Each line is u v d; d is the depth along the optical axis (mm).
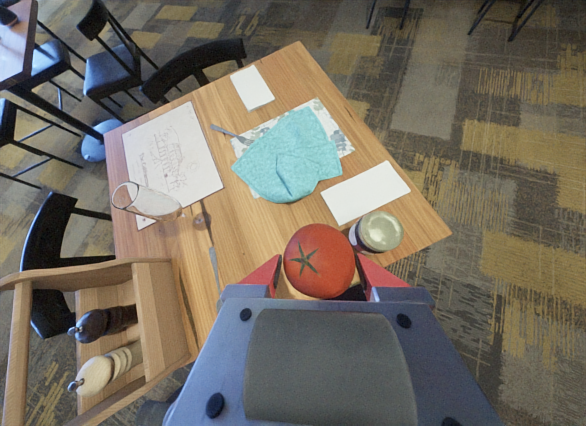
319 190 483
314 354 60
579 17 1402
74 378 1120
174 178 560
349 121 536
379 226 311
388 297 100
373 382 54
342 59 1618
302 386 56
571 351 849
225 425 57
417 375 63
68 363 1152
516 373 853
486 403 56
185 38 2055
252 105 601
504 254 1002
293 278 142
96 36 1017
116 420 1021
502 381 851
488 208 1084
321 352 60
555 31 1394
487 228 1053
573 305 898
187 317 432
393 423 51
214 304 432
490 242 1029
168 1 2361
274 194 472
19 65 912
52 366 1161
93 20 994
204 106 640
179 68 769
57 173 1685
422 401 58
